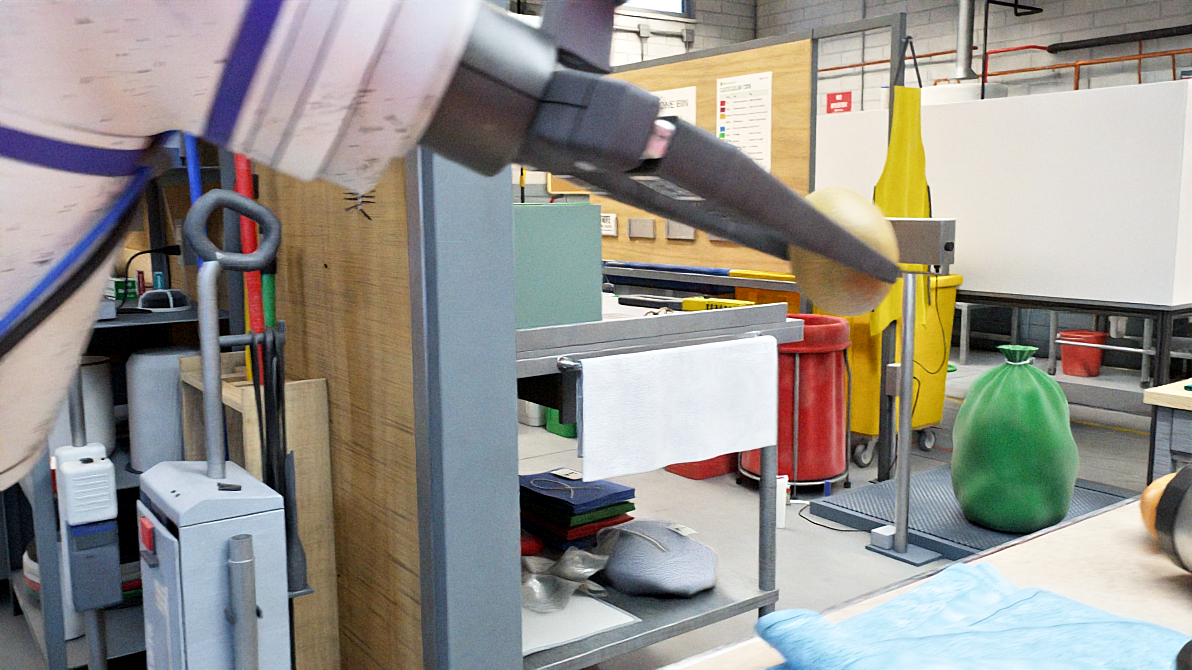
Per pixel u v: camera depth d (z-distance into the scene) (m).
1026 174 4.043
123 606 2.492
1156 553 0.579
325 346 1.933
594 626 2.025
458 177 1.526
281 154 0.290
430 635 1.649
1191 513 0.513
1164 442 2.555
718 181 0.297
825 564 3.062
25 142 0.260
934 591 0.462
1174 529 0.523
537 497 2.534
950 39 7.195
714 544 3.247
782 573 2.992
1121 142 3.732
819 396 3.675
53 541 2.131
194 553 1.468
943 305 4.193
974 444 3.157
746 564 3.068
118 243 0.294
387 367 1.704
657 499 3.735
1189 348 5.572
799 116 4.056
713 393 1.906
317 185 1.891
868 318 3.992
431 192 1.513
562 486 2.586
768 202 0.313
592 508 2.463
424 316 1.563
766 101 4.192
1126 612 0.498
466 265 1.550
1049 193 3.973
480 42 0.300
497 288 1.587
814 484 3.689
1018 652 0.380
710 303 2.242
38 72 0.255
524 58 0.306
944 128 4.327
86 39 0.257
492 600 1.645
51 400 0.317
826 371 3.667
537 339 1.732
